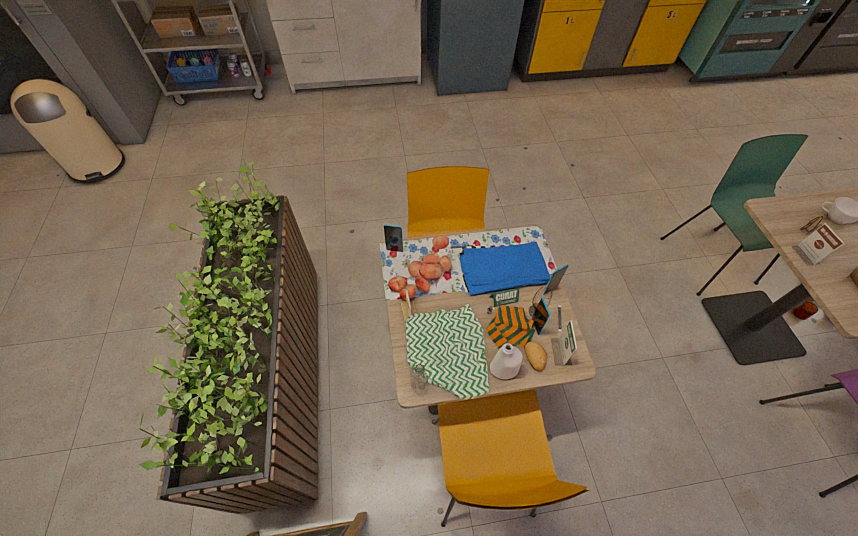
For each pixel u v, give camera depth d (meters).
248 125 3.289
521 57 3.642
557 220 2.812
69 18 2.483
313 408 1.938
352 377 2.175
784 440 2.049
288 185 2.935
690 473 1.956
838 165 3.189
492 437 1.602
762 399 2.161
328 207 2.829
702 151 3.243
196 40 3.060
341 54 3.300
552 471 1.528
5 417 2.023
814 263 1.732
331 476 1.913
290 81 3.415
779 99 3.655
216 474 1.319
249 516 1.818
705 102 3.605
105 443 1.969
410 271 1.637
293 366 1.665
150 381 2.138
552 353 1.490
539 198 2.922
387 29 3.198
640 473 1.951
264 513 1.825
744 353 2.285
